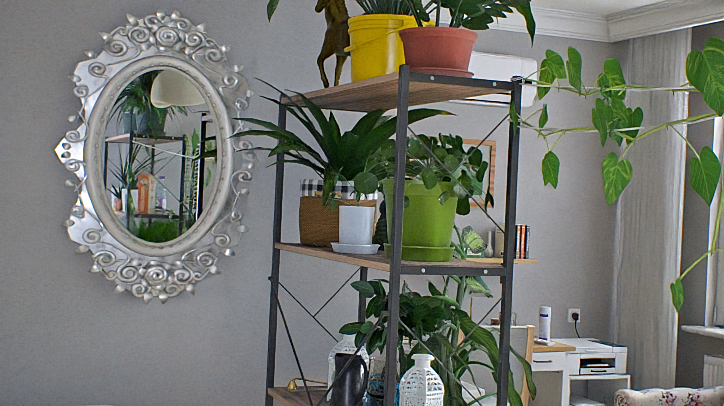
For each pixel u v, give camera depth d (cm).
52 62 301.3
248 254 324.4
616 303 654.8
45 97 300.8
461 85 240.3
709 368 589.9
